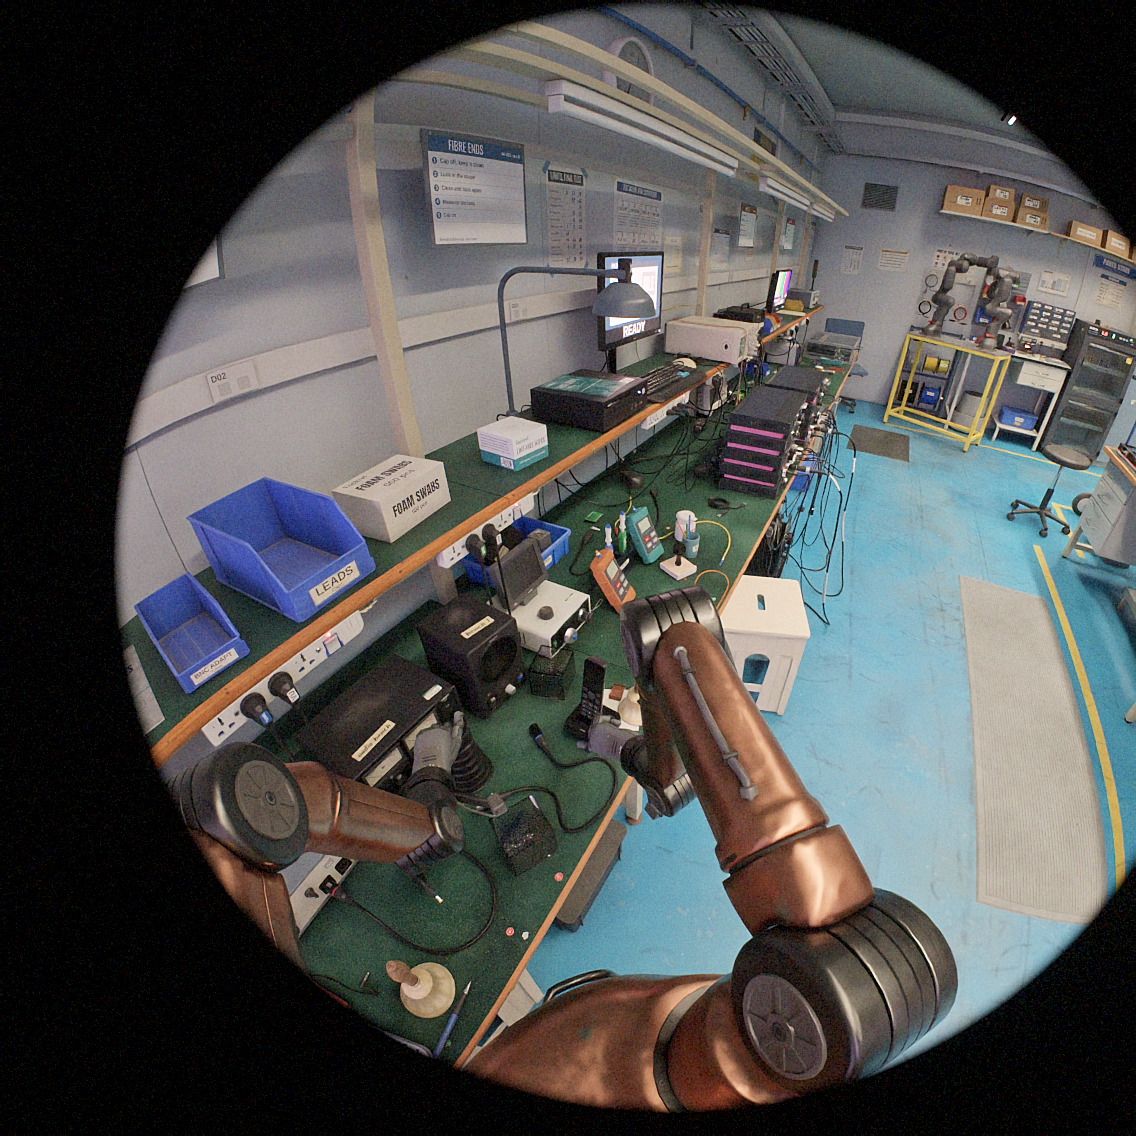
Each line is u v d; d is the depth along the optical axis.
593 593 1.343
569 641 1.127
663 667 0.429
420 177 0.928
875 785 1.642
